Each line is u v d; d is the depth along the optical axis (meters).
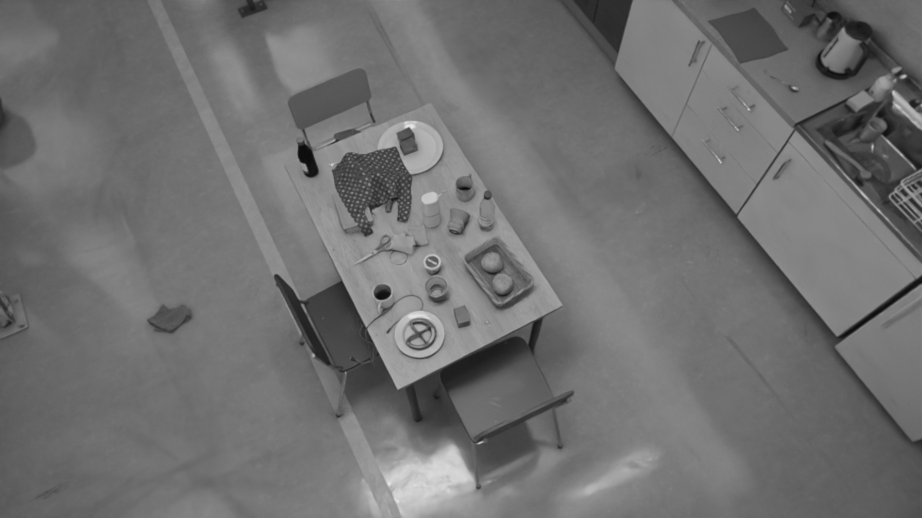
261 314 3.537
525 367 2.940
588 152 4.010
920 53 2.994
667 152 4.011
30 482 3.152
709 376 3.392
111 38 4.408
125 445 3.230
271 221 3.790
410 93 4.208
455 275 2.817
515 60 4.333
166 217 3.800
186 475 3.169
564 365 3.416
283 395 3.342
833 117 2.994
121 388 3.356
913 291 2.811
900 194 2.810
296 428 3.269
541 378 2.918
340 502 3.117
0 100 3.997
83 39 4.403
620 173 3.943
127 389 3.354
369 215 2.871
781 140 3.141
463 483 3.156
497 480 3.163
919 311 2.826
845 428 3.277
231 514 3.092
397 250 2.850
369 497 3.127
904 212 2.745
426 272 2.823
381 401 3.330
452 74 4.278
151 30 4.441
